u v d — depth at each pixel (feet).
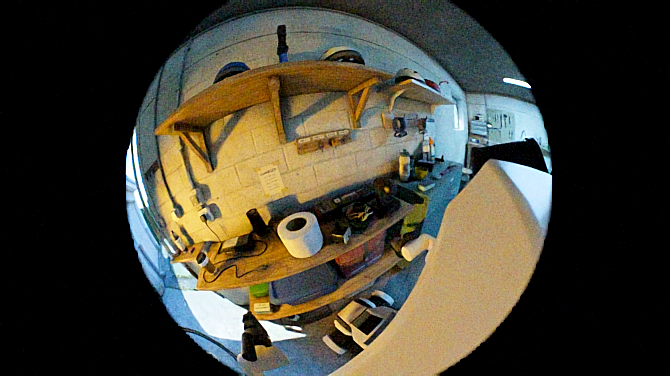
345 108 1.965
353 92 1.757
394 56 1.947
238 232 1.733
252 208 1.772
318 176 2.141
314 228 1.317
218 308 1.541
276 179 1.837
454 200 0.252
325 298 1.841
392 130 2.555
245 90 0.830
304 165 1.979
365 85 1.460
